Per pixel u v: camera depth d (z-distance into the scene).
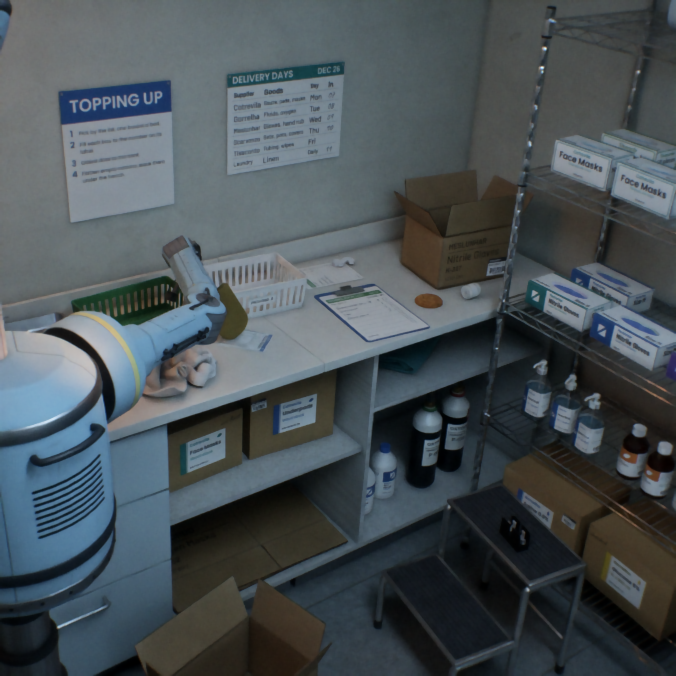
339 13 2.854
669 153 2.592
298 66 2.839
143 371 1.771
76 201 2.599
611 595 2.884
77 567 1.607
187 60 2.625
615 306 2.783
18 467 1.457
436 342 3.249
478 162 3.408
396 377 3.059
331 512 3.199
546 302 2.761
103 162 2.597
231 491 2.711
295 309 2.850
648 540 2.838
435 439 3.284
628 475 2.743
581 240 3.105
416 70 3.125
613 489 3.047
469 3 3.139
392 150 3.211
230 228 2.950
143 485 2.421
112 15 2.449
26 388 1.464
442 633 2.645
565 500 2.983
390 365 3.091
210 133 2.765
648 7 2.669
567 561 2.634
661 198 2.366
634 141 2.627
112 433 2.253
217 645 2.590
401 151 3.238
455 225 2.927
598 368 3.179
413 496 3.347
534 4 3.032
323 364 2.579
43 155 2.498
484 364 3.164
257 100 2.803
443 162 3.379
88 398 1.519
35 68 2.391
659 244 2.863
